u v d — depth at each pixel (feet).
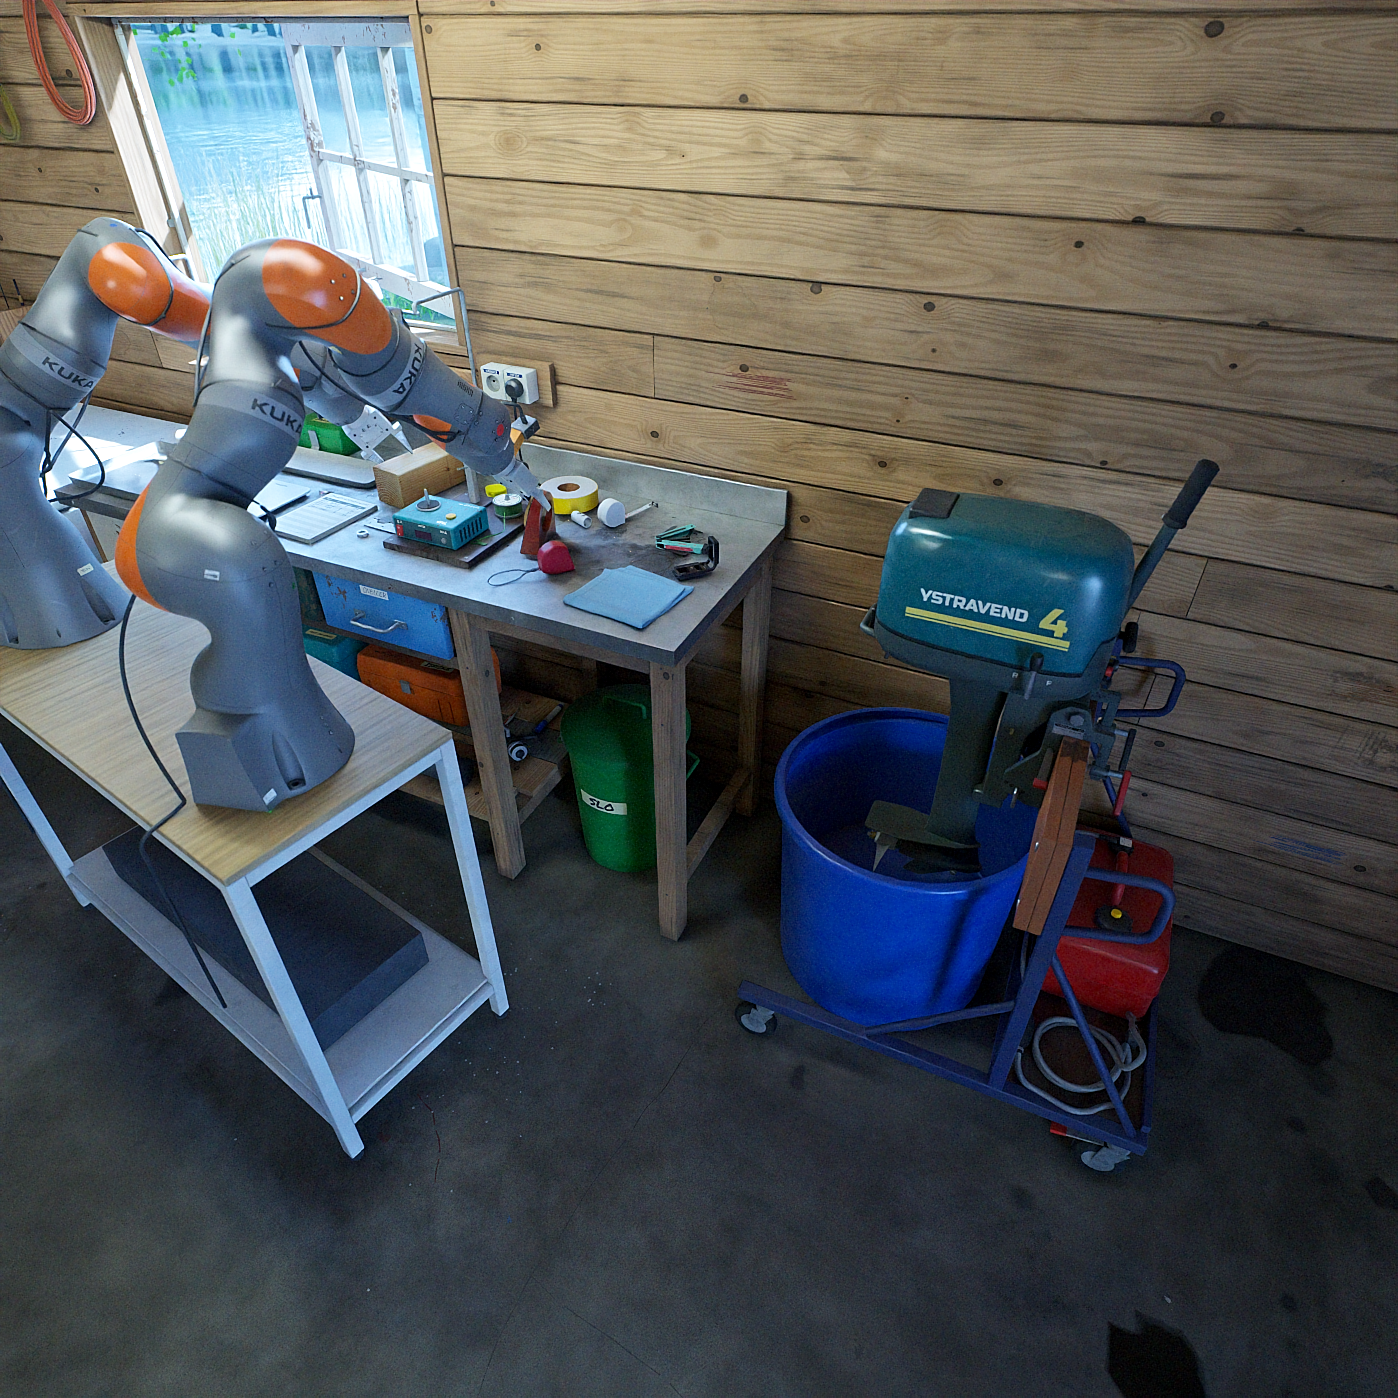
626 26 5.432
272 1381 4.848
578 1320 5.087
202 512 3.975
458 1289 5.209
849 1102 6.141
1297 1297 5.201
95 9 6.894
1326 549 5.394
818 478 6.531
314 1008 5.768
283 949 6.140
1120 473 5.657
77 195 8.050
